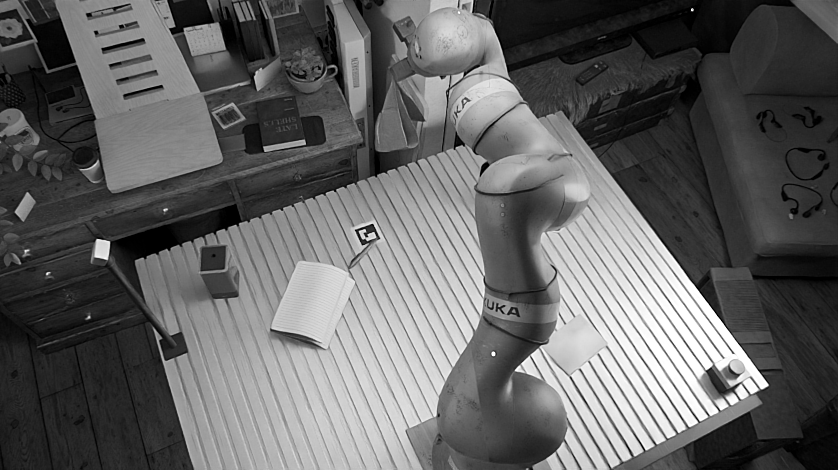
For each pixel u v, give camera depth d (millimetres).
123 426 2411
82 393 2470
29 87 2255
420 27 1244
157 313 1684
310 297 1657
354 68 2249
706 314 1731
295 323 1621
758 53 2651
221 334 1660
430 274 1772
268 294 1722
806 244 2420
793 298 2777
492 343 1110
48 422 2409
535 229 1051
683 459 2412
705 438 2317
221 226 2769
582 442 1546
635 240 1859
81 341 2561
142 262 1760
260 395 1594
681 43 2812
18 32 2008
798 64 2584
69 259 2144
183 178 2072
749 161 2595
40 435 2383
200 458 1500
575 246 1828
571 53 2795
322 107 2245
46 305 2305
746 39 2749
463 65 1264
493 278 1100
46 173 1990
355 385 1602
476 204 1077
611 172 3098
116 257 2230
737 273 2267
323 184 2340
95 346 2570
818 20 602
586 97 2681
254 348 1643
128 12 1876
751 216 2501
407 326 1687
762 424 2006
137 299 1381
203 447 1525
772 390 2065
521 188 1025
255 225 1832
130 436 2393
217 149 2041
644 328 1704
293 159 2132
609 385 1621
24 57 2326
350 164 2302
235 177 2092
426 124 2282
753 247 2496
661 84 2919
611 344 1678
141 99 2092
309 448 1532
